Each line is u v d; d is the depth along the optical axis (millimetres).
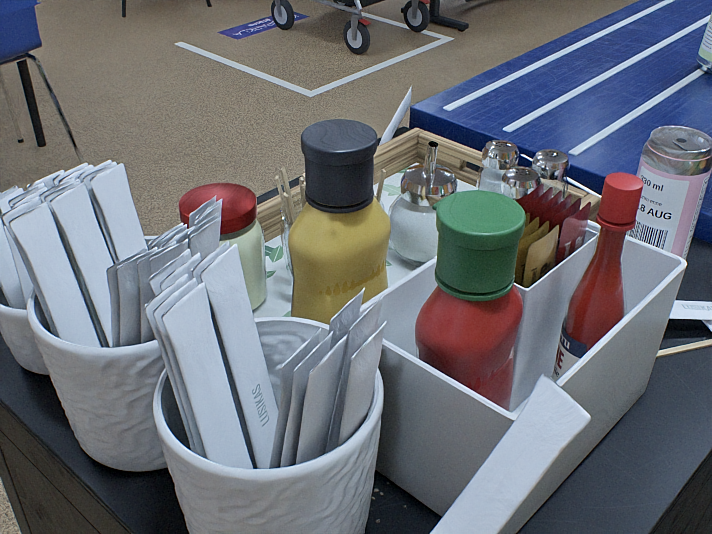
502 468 429
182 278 440
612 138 950
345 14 4289
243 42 3924
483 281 461
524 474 420
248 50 3833
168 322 419
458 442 482
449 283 471
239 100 3343
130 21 4183
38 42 2515
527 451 421
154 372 503
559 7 4401
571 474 565
